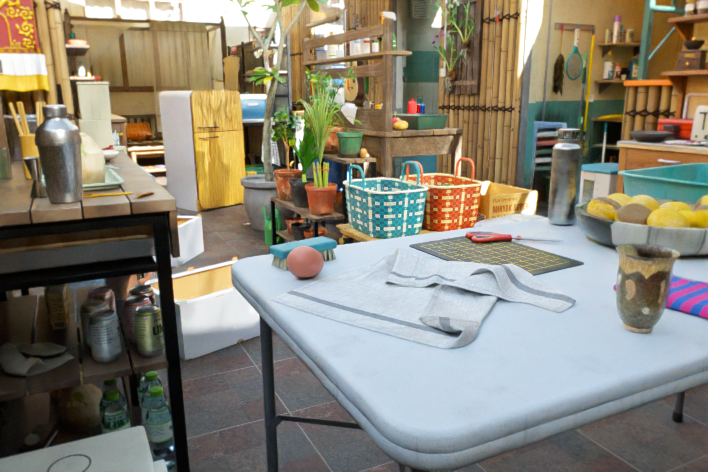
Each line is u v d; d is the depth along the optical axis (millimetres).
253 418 1973
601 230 1220
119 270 1279
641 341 789
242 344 2557
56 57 3895
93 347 1351
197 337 2417
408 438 587
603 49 5720
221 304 2473
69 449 1202
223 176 5553
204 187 5413
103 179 1435
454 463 588
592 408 665
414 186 2885
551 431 641
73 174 1223
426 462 586
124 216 1259
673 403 2041
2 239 1207
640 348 767
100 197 1300
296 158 3991
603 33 5688
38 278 1223
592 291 987
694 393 2107
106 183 1387
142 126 8466
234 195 5687
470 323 829
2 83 3509
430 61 7685
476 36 4937
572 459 1737
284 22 9086
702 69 3129
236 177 5671
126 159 2061
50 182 1212
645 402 707
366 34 3444
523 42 4526
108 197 1299
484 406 630
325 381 748
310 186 3465
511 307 917
